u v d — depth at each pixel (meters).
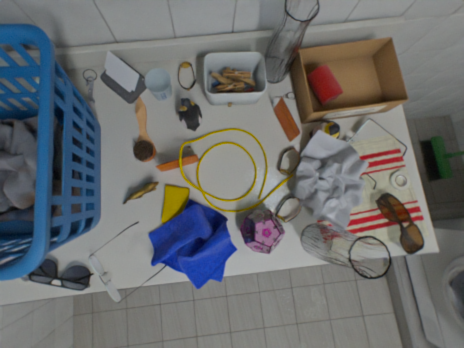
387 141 0.608
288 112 0.545
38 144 0.329
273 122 0.612
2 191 0.447
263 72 0.561
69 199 0.411
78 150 0.458
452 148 1.550
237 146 0.601
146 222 0.569
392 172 0.595
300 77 0.579
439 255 1.114
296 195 0.540
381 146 0.605
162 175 0.587
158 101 0.617
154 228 0.567
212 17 0.552
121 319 1.363
